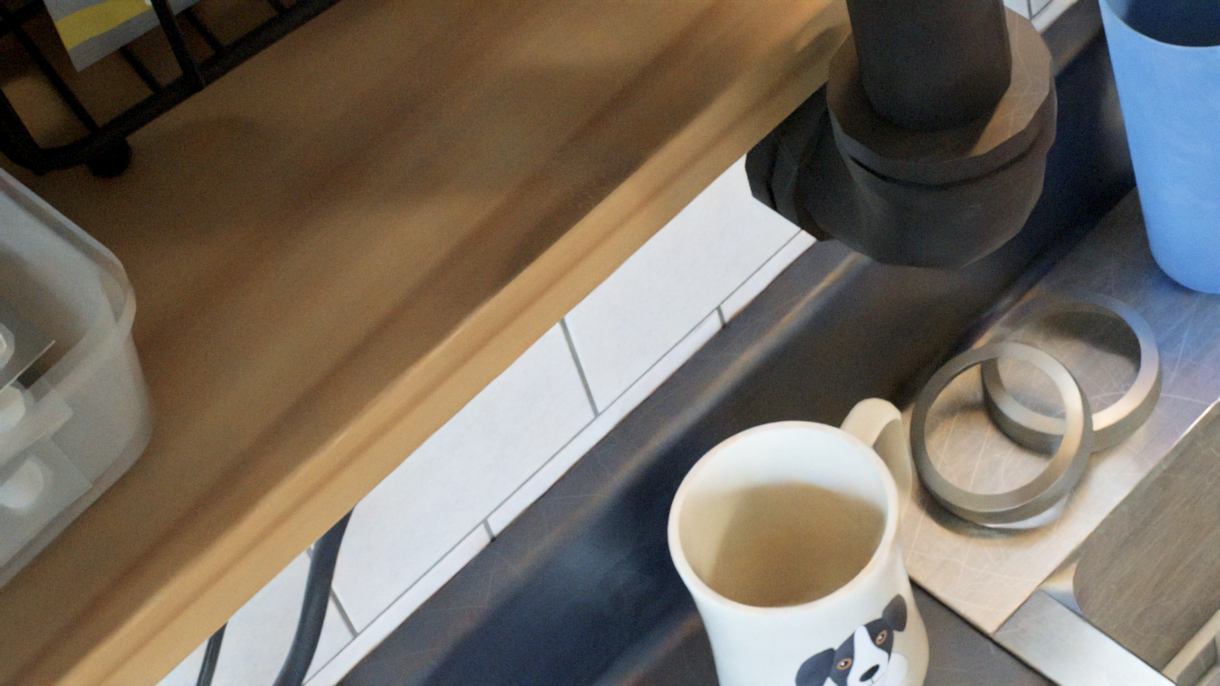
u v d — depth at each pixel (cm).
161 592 47.7
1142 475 115.1
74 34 53.0
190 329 51.0
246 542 48.5
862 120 51.0
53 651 47.4
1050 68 51.0
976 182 50.6
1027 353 115.8
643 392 110.6
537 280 50.6
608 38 53.1
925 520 116.0
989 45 49.4
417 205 51.6
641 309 107.7
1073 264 122.2
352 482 49.8
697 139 51.9
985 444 117.6
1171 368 117.9
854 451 106.5
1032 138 50.6
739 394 111.0
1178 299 120.0
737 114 52.4
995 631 112.4
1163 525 118.3
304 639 90.5
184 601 48.1
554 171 51.5
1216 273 118.3
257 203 52.5
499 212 51.1
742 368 110.7
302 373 49.8
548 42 53.4
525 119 52.3
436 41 54.0
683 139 51.6
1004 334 118.8
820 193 54.4
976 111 50.3
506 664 109.0
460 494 105.5
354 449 49.3
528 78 52.9
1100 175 122.9
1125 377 118.2
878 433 108.4
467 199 51.5
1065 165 120.2
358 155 52.7
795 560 113.9
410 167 52.2
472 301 50.0
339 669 105.7
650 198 51.8
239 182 52.9
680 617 115.6
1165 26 115.7
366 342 50.0
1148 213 118.0
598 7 53.7
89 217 53.1
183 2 54.1
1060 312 120.8
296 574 100.9
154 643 48.1
